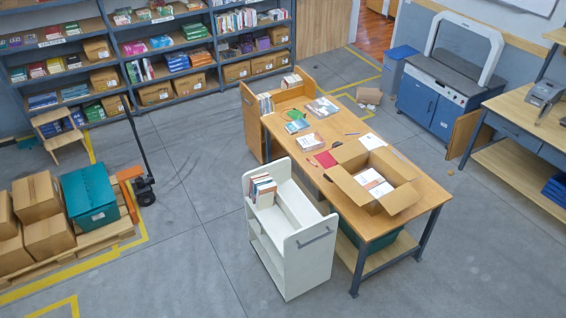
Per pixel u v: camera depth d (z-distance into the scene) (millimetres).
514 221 3616
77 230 3454
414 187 2822
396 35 5348
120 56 4415
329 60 6087
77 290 3163
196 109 5119
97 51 4310
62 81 4699
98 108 4717
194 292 3130
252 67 5448
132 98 4803
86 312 3019
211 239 3524
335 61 6058
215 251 3425
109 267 3321
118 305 3058
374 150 2851
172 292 3134
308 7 5595
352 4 6037
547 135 3187
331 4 5781
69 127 4654
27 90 4566
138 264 3339
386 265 3059
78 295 3129
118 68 4941
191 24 4847
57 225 3192
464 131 4094
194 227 3632
